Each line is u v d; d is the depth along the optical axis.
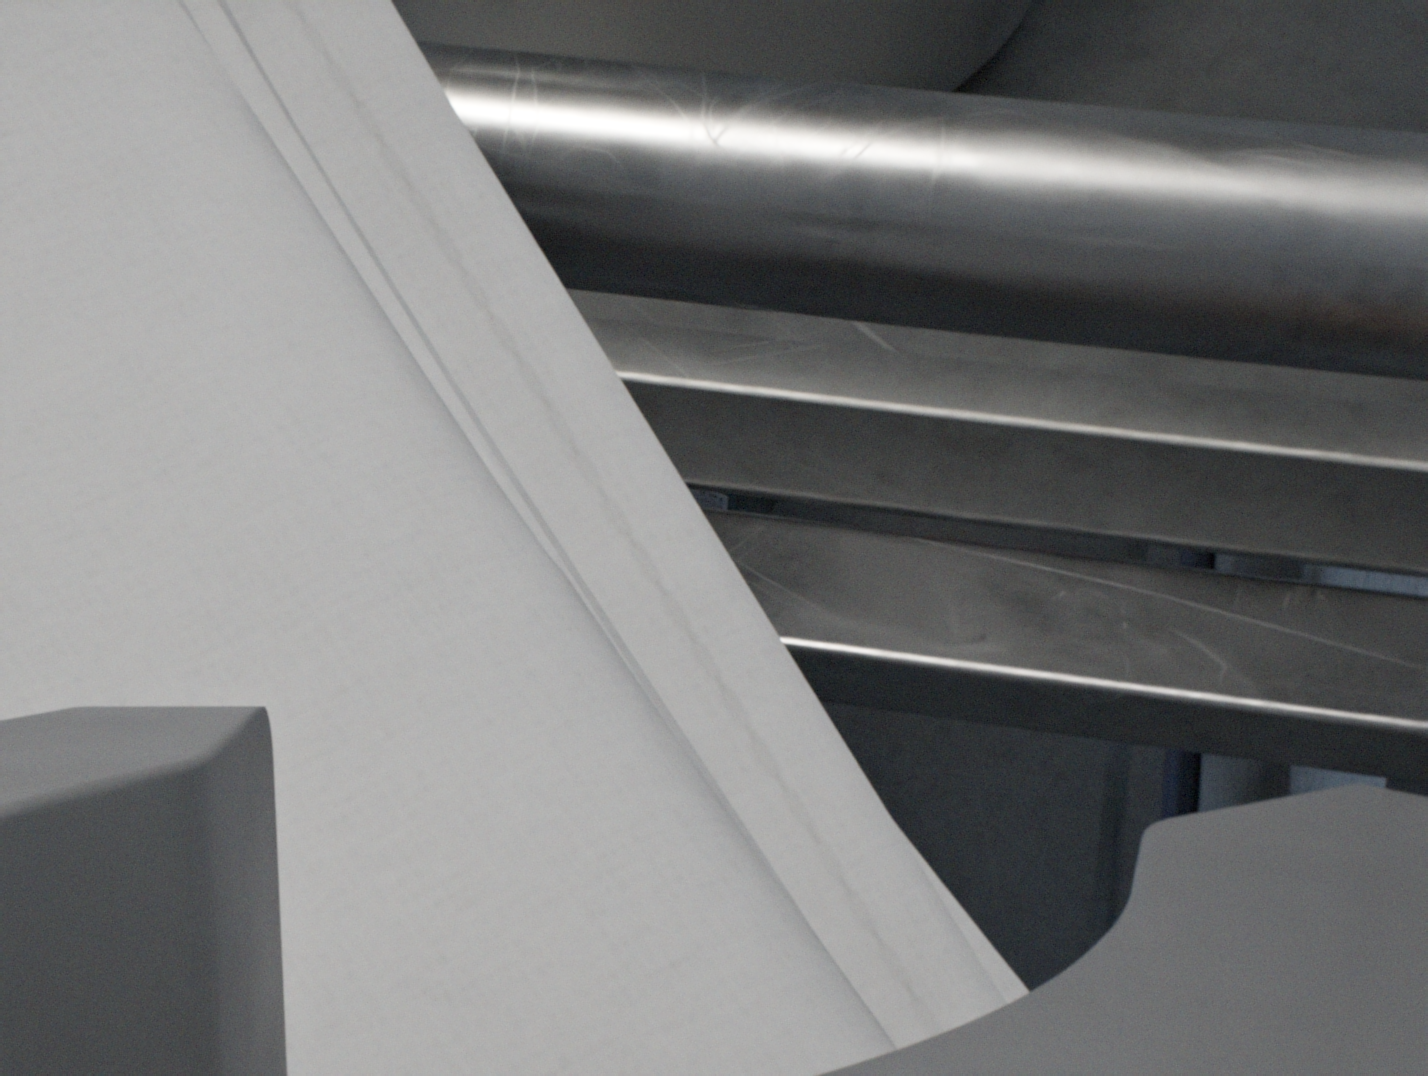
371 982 0.246
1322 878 0.135
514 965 0.246
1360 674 0.429
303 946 0.247
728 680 0.287
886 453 0.438
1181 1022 0.113
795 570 0.446
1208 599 0.439
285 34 0.315
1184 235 0.321
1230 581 0.441
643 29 0.461
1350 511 0.428
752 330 0.466
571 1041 0.243
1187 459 0.427
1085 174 0.323
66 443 0.270
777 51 0.467
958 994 0.277
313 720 0.257
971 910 1.080
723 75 0.335
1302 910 0.128
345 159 0.309
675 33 0.462
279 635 0.261
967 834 1.102
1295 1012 0.115
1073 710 0.433
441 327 0.302
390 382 0.276
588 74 0.336
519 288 0.302
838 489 0.445
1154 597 0.439
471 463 0.274
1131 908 0.126
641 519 0.293
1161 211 0.321
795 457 0.442
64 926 0.148
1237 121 0.326
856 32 0.470
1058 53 0.505
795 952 0.251
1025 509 0.440
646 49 0.464
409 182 0.307
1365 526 0.429
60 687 0.257
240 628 0.261
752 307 0.339
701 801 0.258
